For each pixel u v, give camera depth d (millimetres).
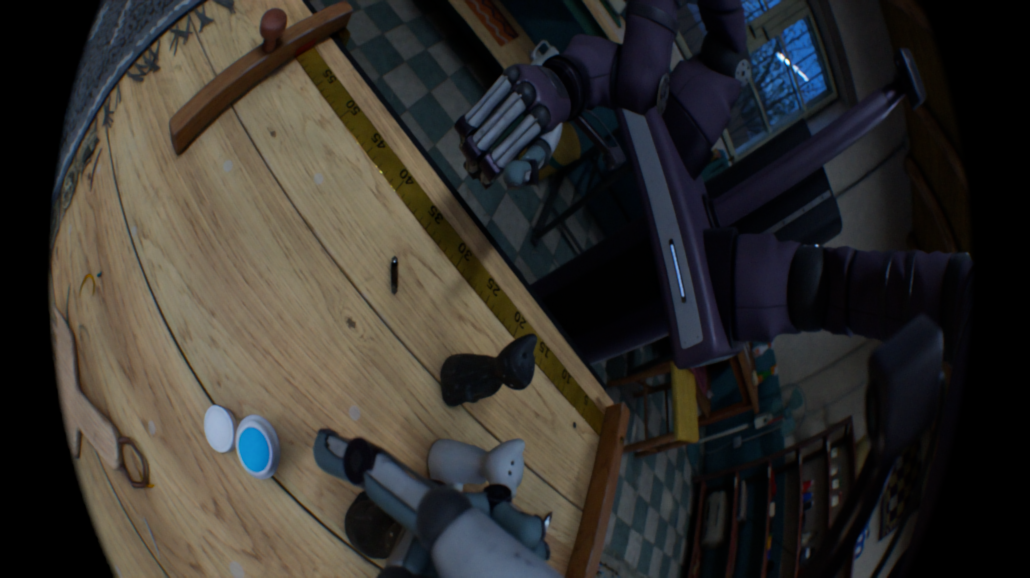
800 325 353
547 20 1732
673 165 475
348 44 1307
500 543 86
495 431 358
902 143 722
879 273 179
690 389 1681
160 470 104
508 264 453
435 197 395
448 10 1887
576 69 336
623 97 371
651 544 1811
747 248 415
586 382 490
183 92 178
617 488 1722
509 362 269
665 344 2684
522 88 265
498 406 371
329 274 280
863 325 213
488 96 273
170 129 152
